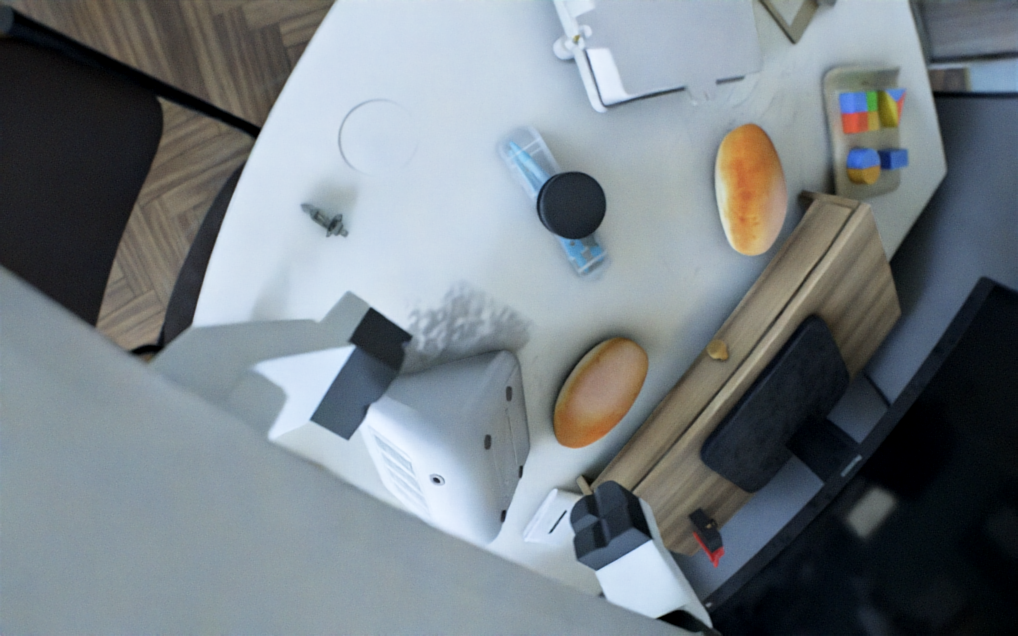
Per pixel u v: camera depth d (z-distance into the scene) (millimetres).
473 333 399
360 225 304
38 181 168
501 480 399
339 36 198
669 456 450
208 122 592
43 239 206
